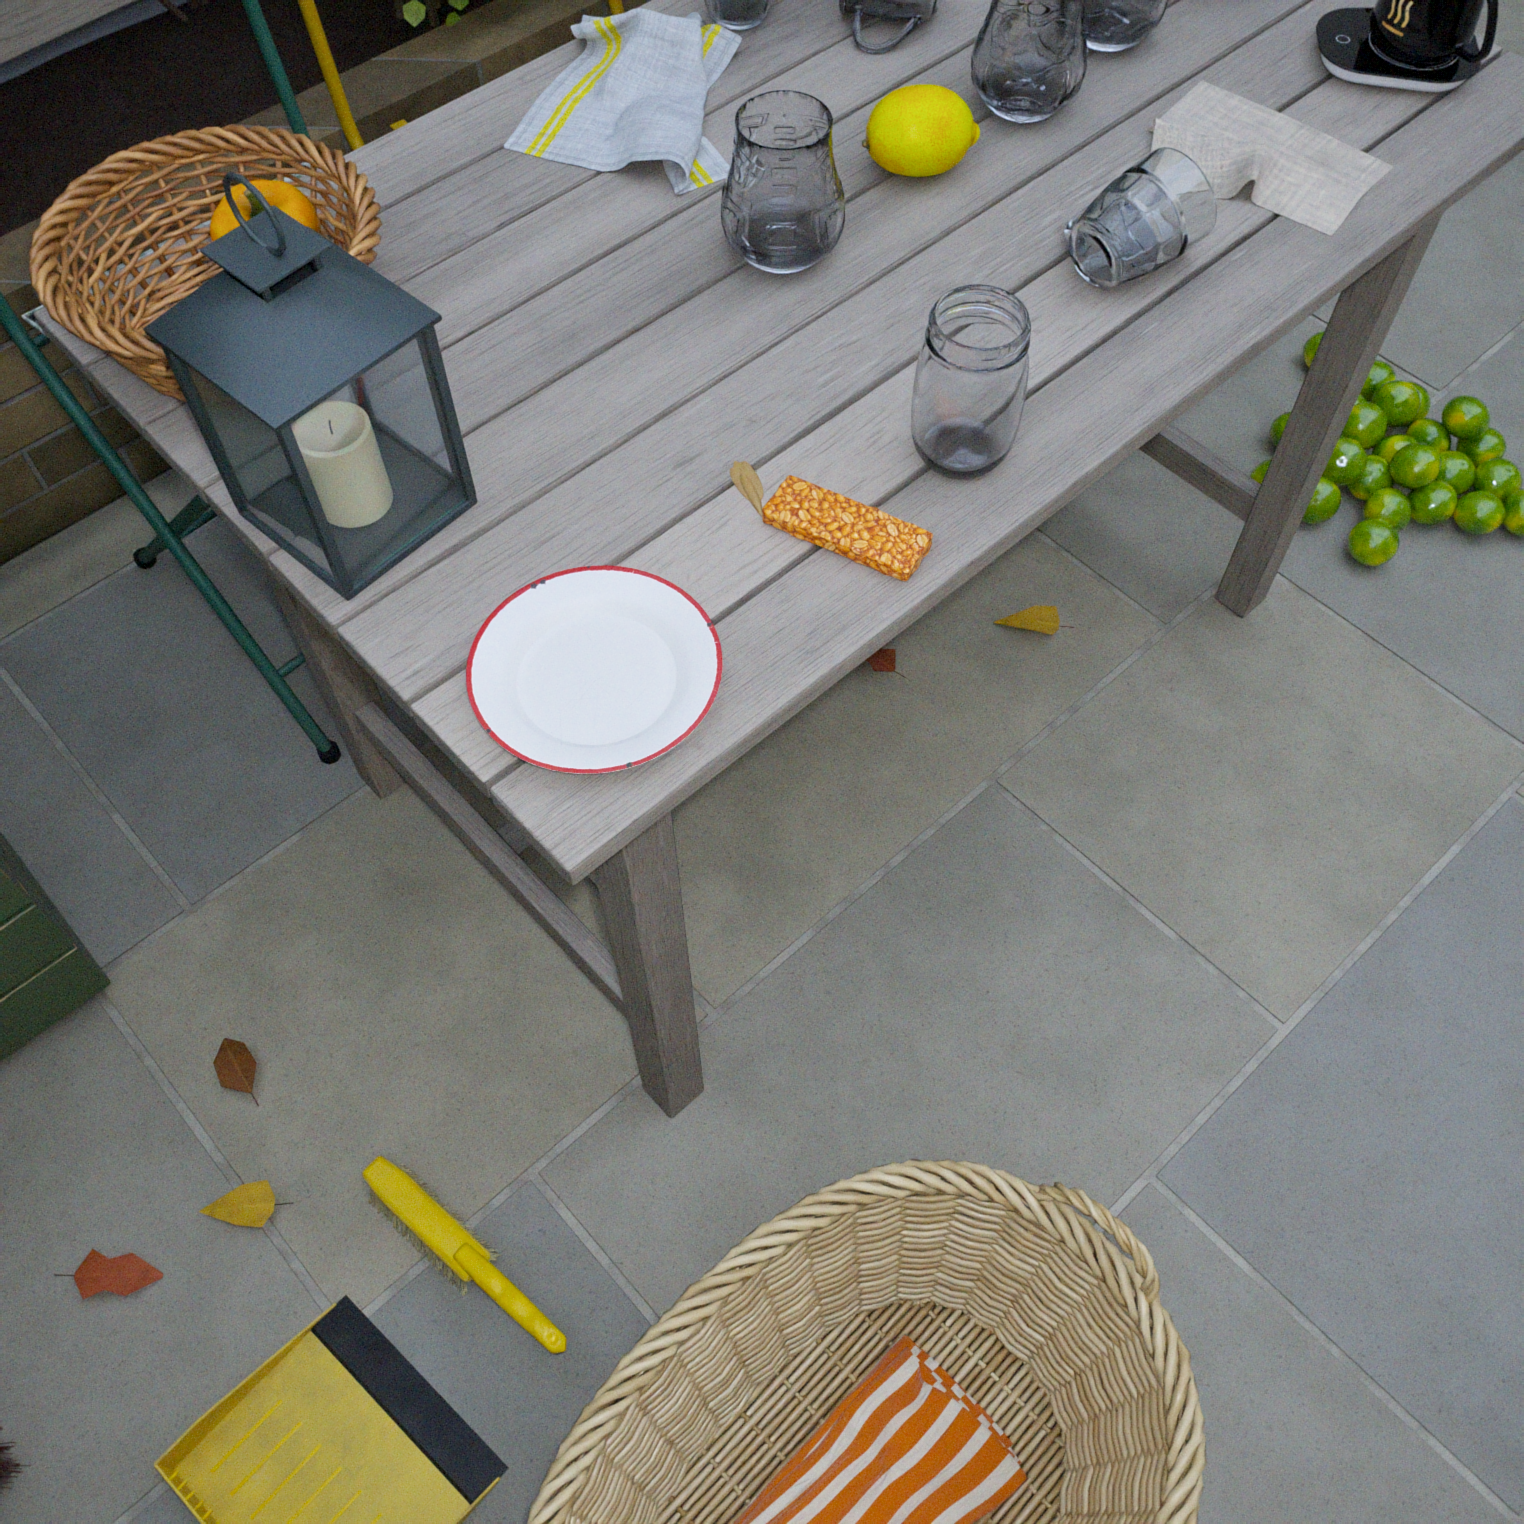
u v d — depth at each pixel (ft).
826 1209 4.074
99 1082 5.223
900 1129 5.122
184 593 6.426
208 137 3.724
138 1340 4.752
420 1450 4.557
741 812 5.820
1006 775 5.909
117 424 6.463
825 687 3.244
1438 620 6.332
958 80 4.383
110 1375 4.695
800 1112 5.155
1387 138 4.229
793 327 3.804
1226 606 6.364
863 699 6.114
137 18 6.963
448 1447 4.561
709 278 3.905
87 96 6.622
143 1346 4.742
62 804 5.845
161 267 3.832
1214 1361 4.708
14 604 6.394
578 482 3.509
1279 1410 4.629
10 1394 4.665
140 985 5.422
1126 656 6.232
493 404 3.651
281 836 5.763
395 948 5.501
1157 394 3.665
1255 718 6.057
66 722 6.058
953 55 4.455
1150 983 5.417
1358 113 4.291
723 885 5.644
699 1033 5.328
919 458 3.549
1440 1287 4.832
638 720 3.119
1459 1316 4.783
